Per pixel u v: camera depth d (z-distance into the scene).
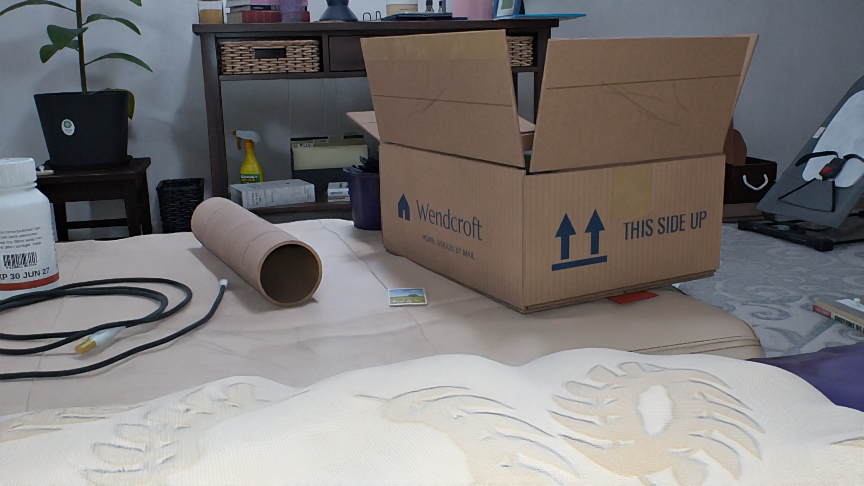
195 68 2.940
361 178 1.089
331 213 3.157
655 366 0.304
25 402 0.596
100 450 0.213
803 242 2.784
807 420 0.275
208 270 0.918
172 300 0.808
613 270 0.780
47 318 0.759
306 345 0.696
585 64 0.693
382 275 0.884
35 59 2.814
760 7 3.403
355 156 2.970
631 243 0.784
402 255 0.948
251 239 0.818
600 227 0.762
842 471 0.220
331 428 0.230
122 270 0.922
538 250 0.733
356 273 0.893
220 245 0.889
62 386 0.623
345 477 0.204
